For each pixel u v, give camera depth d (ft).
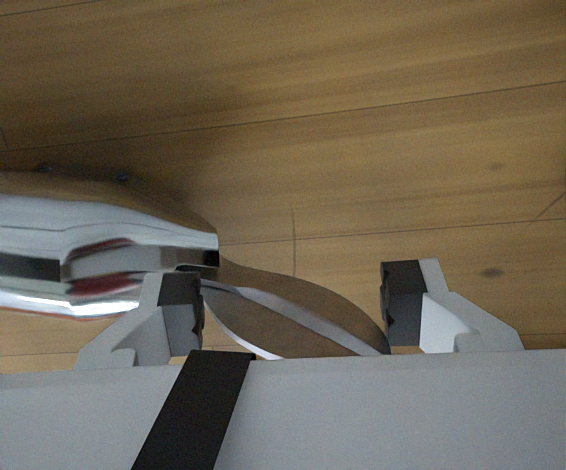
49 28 0.767
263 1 0.712
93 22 0.755
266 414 0.453
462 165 0.753
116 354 0.548
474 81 0.711
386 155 0.763
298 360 0.494
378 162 0.768
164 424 0.431
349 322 0.627
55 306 0.720
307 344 0.612
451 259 0.806
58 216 0.699
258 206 0.820
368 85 0.732
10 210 0.710
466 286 0.819
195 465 0.396
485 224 0.779
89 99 0.797
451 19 0.689
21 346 0.990
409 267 0.618
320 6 0.704
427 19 0.692
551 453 0.415
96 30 0.758
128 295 0.728
